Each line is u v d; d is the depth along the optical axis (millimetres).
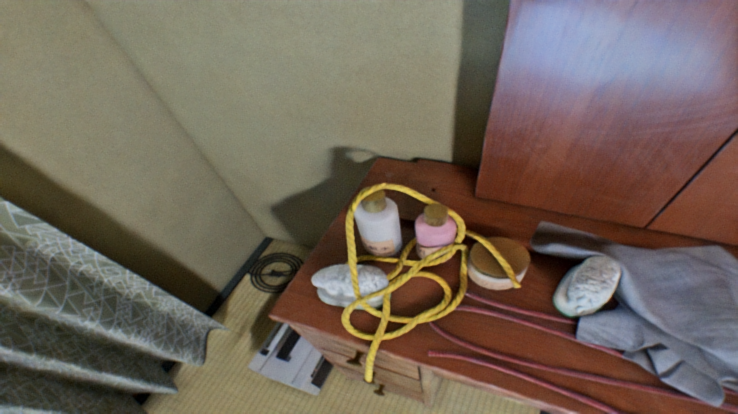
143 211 918
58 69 678
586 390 473
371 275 507
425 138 697
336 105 699
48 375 805
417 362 512
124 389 993
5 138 643
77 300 696
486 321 537
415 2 493
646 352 487
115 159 818
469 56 532
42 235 641
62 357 713
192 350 1025
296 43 610
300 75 665
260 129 841
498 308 547
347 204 694
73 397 812
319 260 624
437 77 577
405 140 719
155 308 921
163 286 1050
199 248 1124
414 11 503
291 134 820
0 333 623
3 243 600
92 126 757
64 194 752
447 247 536
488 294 561
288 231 1299
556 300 537
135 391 1027
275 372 941
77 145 744
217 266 1222
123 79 781
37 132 680
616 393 468
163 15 652
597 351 499
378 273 512
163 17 656
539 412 976
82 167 765
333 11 541
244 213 1256
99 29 715
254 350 1140
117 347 937
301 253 1340
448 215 542
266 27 603
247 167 1008
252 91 742
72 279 706
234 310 1227
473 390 1019
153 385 941
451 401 1007
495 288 556
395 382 811
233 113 824
